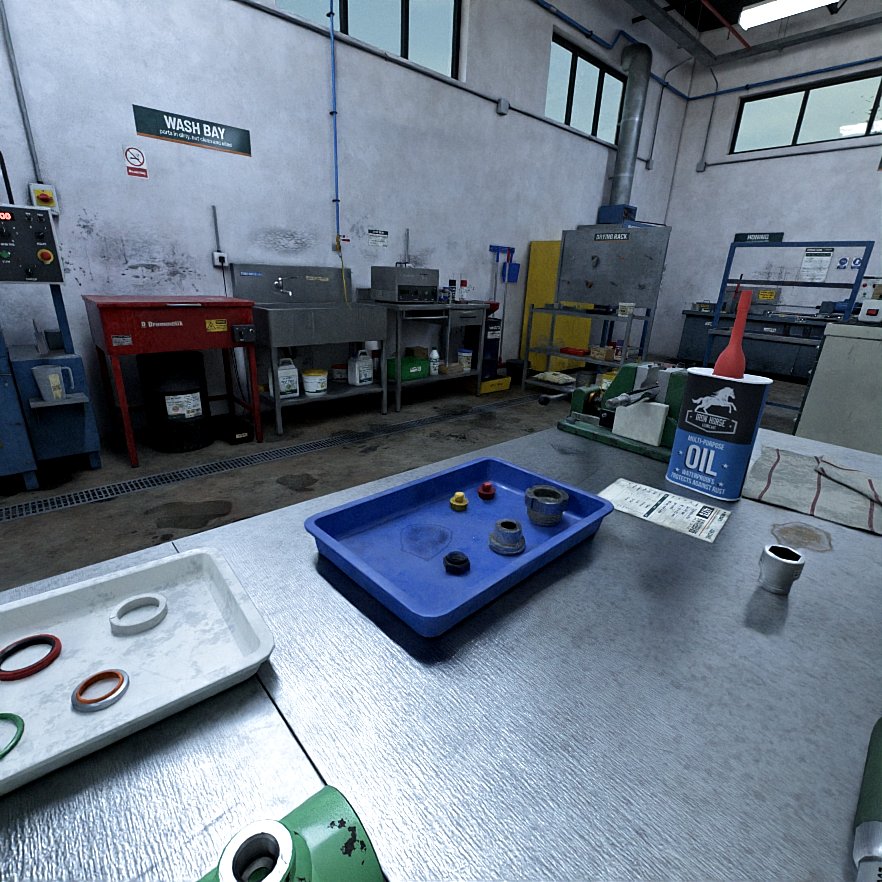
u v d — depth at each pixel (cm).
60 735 28.5
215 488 256.3
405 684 33.6
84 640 35.6
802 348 597.4
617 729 31.0
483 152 467.5
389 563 46.7
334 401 433.7
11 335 275.4
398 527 53.3
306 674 34.1
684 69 661.4
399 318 382.2
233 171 327.5
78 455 290.7
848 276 596.9
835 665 37.1
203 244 327.8
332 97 357.5
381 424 375.1
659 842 24.8
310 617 39.6
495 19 433.8
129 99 280.8
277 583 43.6
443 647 37.1
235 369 344.9
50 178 267.8
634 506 61.5
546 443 83.7
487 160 473.6
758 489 68.4
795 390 570.8
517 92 474.8
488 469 66.3
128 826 24.4
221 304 281.9
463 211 471.5
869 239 576.1
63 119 264.7
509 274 533.6
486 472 66.3
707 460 64.9
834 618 42.4
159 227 308.3
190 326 275.0
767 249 653.3
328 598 42.0
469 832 24.9
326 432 351.2
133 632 36.4
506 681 34.2
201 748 28.5
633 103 565.7
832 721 32.2
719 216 687.8
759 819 26.1
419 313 443.9
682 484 68.4
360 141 381.5
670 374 77.7
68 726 29.1
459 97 431.5
